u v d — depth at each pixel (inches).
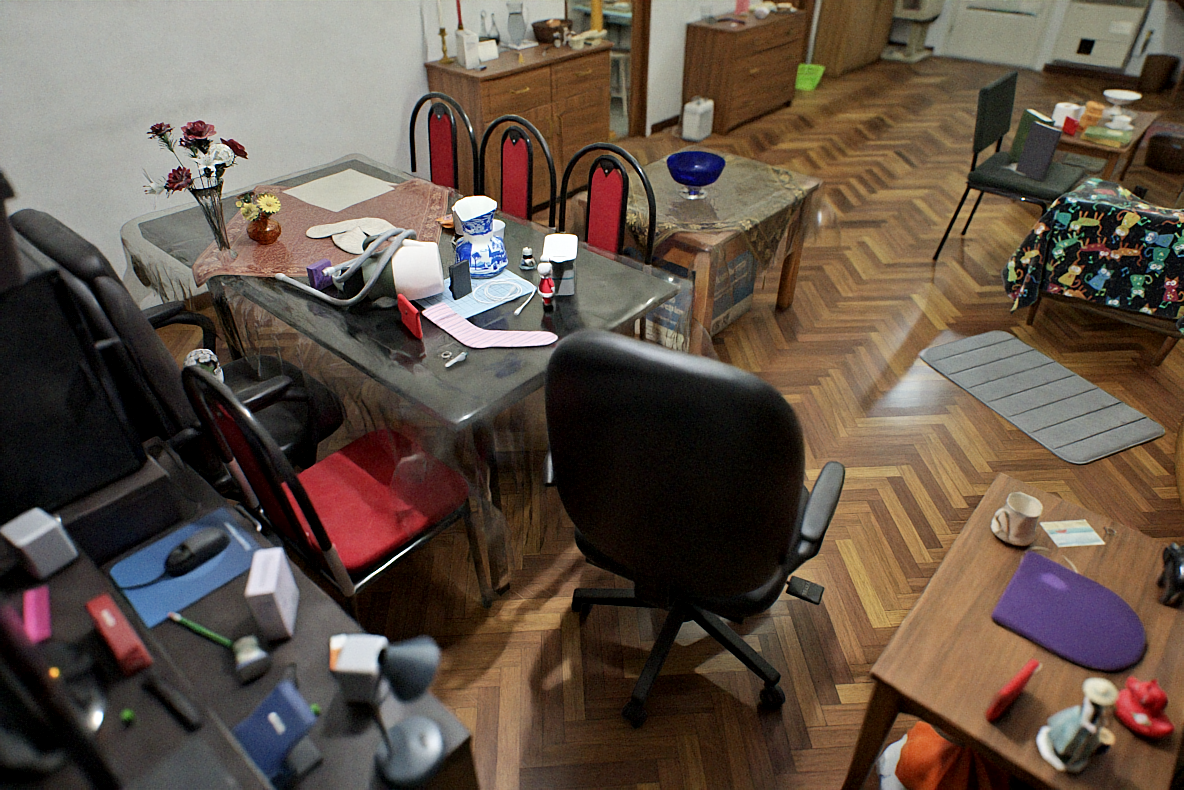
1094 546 64.18
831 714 75.24
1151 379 122.00
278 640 49.09
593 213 104.57
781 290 138.86
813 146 213.65
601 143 99.53
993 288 146.48
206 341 90.76
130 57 115.42
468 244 84.02
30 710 31.82
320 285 83.05
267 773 40.23
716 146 213.55
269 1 127.31
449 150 120.98
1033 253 125.17
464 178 162.33
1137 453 107.36
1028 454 107.08
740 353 127.81
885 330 133.91
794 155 207.60
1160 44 256.68
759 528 54.24
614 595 81.10
